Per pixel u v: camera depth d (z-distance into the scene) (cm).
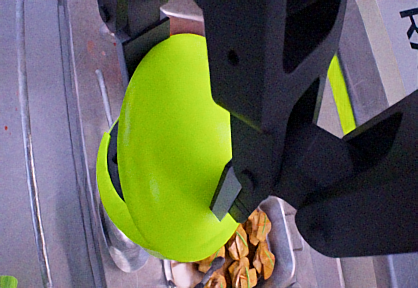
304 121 6.2
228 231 11.4
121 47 8.5
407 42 7.8
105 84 38.0
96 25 41.1
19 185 33.7
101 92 37.4
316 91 5.7
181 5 54.1
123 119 8.3
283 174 5.7
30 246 32.9
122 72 9.8
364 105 7.6
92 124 37.3
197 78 9.6
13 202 32.8
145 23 8.7
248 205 7.9
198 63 9.9
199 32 59.9
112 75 41.0
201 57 10.2
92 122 37.4
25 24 38.5
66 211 37.0
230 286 52.6
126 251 36.0
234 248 51.9
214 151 9.8
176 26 55.0
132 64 9.2
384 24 8.0
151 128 8.4
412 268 6.9
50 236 34.8
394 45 7.9
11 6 37.5
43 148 36.8
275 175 5.5
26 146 35.2
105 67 40.6
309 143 5.7
